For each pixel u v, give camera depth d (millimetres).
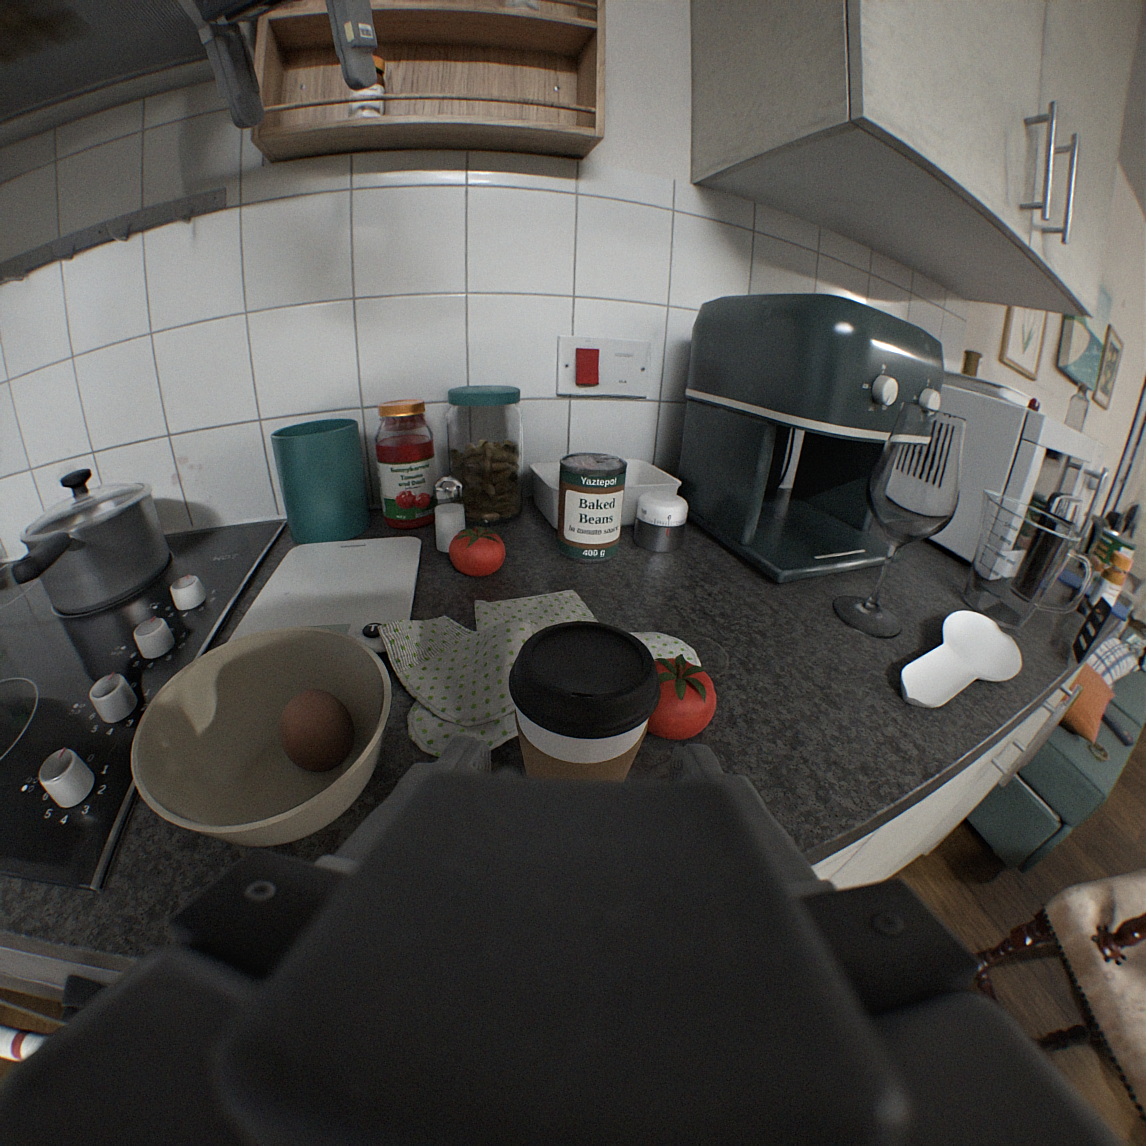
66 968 126
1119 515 1304
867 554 481
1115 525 1300
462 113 394
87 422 443
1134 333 911
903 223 423
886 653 346
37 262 302
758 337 398
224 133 322
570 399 627
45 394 397
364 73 167
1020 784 751
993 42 161
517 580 454
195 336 448
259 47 236
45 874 130
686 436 565
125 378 438
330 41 285
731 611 409
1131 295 791
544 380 605
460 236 481
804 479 641
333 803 171
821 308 327
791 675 327
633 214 507
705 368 495
